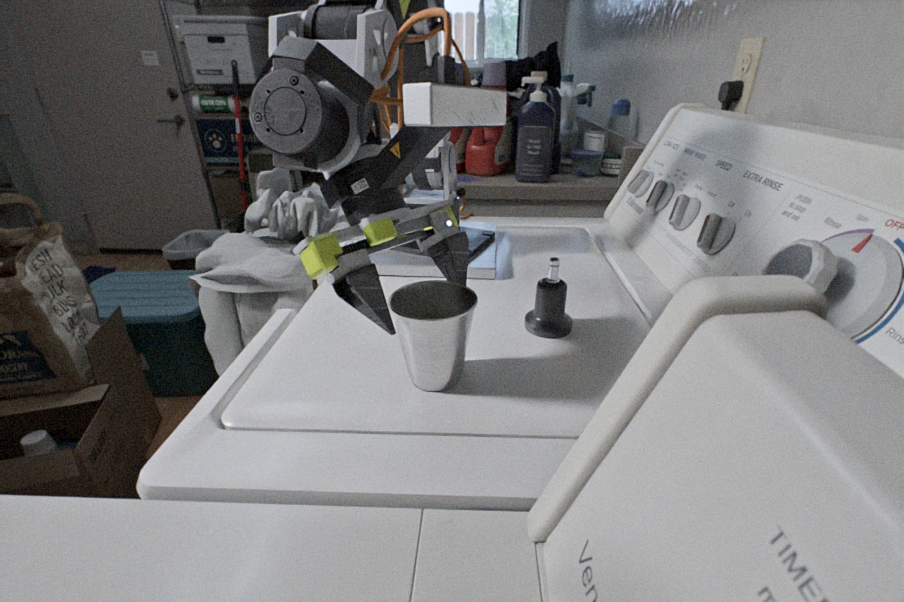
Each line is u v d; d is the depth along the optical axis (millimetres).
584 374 437
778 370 162
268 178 966
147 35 2597
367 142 384
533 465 338
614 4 1533
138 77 2700
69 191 3026
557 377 433
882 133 501
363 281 354
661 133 816
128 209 3082
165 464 338
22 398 1251
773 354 170
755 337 181
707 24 895
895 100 486
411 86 285
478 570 262
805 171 466
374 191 379
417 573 260
